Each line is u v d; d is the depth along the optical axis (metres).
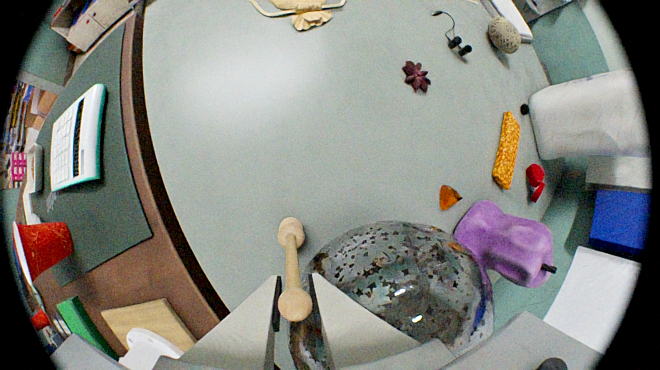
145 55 0.126
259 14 0.149
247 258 0.156
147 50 0.126
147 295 0.135
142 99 0.148
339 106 0.166
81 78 0.094
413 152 0.181
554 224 0.217
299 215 0.163
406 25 0.178
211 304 0.156
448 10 0.192
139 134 0.137
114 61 0.111
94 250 0.114
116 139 0.122
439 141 0.187
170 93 0.137
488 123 0.204
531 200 0.227
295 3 0.150
